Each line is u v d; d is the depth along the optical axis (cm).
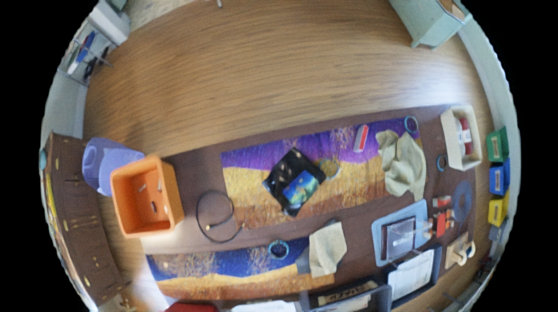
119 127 159.1
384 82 160.3
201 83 160.5
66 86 108.2
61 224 70.2
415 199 79.9
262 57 161.4
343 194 80.2
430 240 79.0
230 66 161.1
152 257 78.3
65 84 103.9
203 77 160.7
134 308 145.1
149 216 79.5
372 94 159.7
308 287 78.1
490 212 147.9
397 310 149.0
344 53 161.6
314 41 162.2
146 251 79.1
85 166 103.0
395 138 81.0
